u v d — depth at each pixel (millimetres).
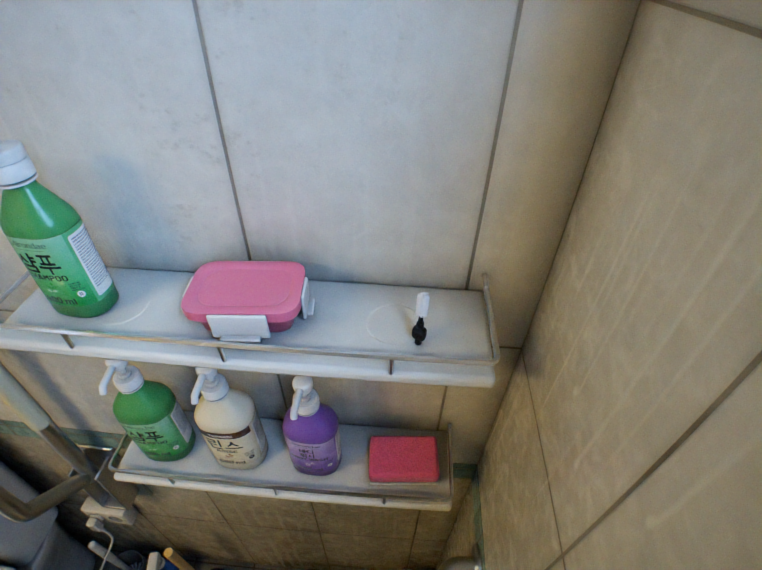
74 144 394
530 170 390
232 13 315
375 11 310
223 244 468
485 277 468
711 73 217
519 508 507
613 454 299
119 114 372
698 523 206
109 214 448
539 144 373
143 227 457
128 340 411
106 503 918
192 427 659
